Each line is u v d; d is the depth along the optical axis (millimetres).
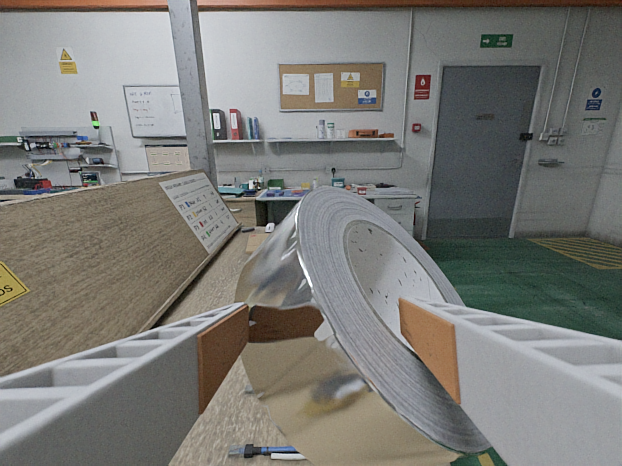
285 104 3168
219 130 2976
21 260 453
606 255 3066
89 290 533
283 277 100
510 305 2134
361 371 79
